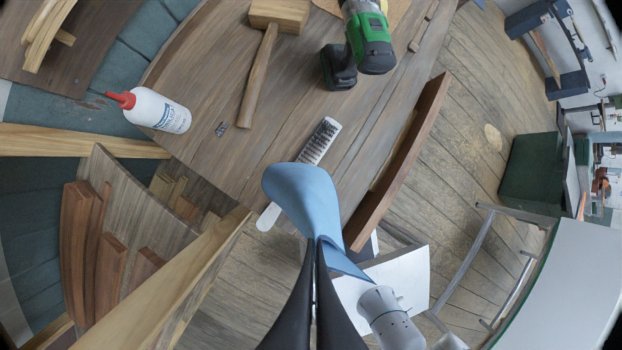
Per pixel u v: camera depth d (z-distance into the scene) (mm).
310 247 141
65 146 228
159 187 650
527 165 1137
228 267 1297
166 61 433
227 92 418
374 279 622
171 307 163
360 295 622
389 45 214
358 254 1090
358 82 436
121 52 308
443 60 1333
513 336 482
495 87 1386
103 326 83
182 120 373
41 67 114
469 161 1386
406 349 347
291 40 421
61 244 250
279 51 421
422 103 455
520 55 1415
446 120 1354
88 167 313
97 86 295
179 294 187
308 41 424
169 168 713
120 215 326
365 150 444
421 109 444
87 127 321
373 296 593
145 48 373
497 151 1411
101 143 337
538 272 575
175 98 410
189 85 411
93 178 316
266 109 426
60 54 145
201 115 417
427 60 445
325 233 178
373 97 440
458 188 1388
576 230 404
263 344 70
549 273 490
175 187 695
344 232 475
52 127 208
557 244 517
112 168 320
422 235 1381
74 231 259
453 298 1453
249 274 1309
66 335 922
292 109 430
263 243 1316
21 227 141
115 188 323
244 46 415
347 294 619
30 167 166
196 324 1300
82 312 292
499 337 569
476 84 1365
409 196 1357
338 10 420
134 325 110
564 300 293
